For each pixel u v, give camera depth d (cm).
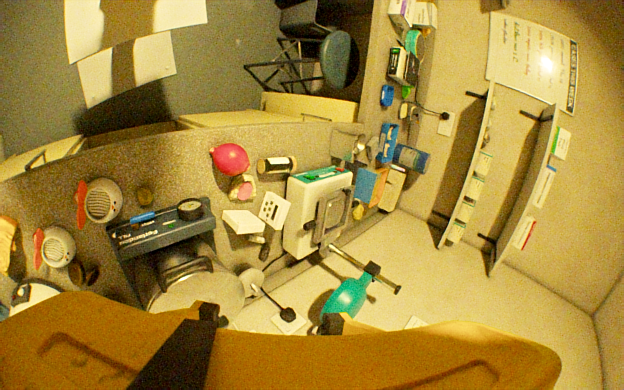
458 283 84.3
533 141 72.8
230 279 39.4
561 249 67.4
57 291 23.3
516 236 77.0
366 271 64.2
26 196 16.8
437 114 110.7
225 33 102.6
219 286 37.3
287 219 69.6
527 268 86.2
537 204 66.8
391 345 7.0
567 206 62.6
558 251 69.1
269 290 73.8
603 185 40.2
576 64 34.9
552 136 50.6
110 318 5.2
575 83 40.4
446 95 102.9
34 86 36.0
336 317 11.9
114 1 19.9
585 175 50.2
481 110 90.9
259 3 104.7
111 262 35.2
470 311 69.1
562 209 65.5
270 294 73.8
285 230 71.9
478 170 87.0
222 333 6.9
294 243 70.3
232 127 47.0
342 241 104.9
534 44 51.3
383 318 68.3
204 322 7.3
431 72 104.1
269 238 71.7
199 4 34.1
